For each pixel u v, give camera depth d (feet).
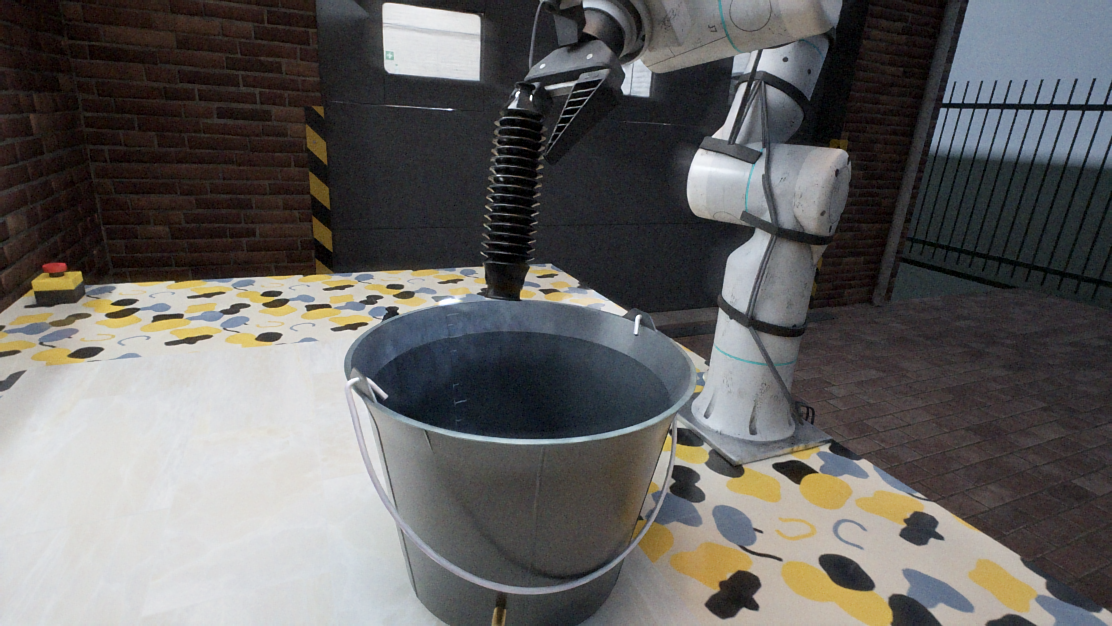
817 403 9.063
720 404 2.871
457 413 2.236
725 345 2.813
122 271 7.836
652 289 12.588
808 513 2.364
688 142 11.772
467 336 2.214
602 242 11.679
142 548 1.947
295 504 2.208
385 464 1.593
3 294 4.882
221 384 3.079
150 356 3.344
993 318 14.162
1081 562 5.947
